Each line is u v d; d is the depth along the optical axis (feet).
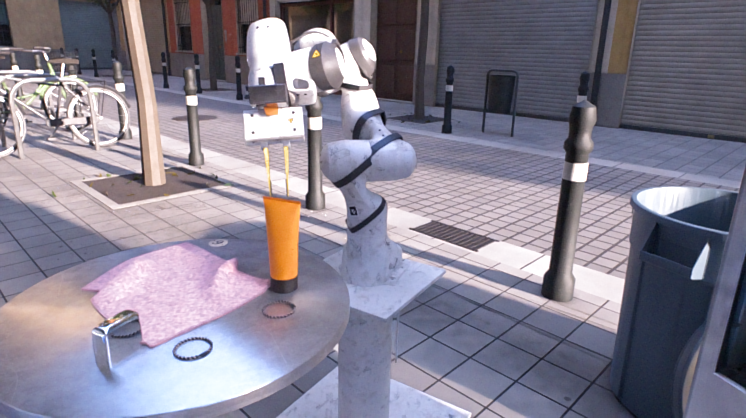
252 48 3.179
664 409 5.121
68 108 17.814
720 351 2.984
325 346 2.494
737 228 2.824
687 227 4.557
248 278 3.158
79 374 2.231
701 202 5.854
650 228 4.975
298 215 2.881
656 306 5.009
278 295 2.977
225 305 2.822
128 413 2.002
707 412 3.085
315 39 3.976
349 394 4.742
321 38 3.962
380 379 4.705
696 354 4.367
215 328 2.616
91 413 1.998
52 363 2.304
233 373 2.260
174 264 3.341
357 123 4.385
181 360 2.345
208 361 2.342
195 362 2.333
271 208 2.924
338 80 3.438
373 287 4.389
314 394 5.592
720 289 2.946
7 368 2.262
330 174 4.142
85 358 2.345
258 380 2.216
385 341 4.622
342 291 3.042
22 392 2.109
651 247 4.922
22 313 2.721
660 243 4.870
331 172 4.126
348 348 4.604
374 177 4.206
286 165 3.076
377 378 4.681
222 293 2.925
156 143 13.632
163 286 3.030
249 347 2.457
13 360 2.319
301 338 2.543
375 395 4.727
